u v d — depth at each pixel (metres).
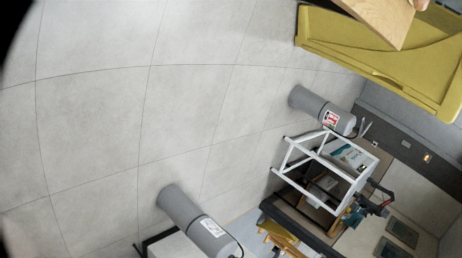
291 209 3.353
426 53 1.278
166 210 1.635
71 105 0.848
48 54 0.630
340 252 2.937
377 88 4.058
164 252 1.705
